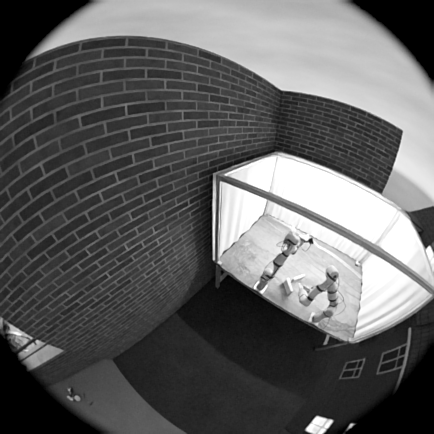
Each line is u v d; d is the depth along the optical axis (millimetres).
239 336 1510
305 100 1289
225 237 1652
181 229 1165
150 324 1370
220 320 1696
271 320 1673
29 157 199
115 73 326
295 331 1492
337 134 1253
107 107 399
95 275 656
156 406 564
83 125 356
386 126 733
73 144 359
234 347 1386
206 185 1176
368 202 1234
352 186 1323
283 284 1418
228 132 1084
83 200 494
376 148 963
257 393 827
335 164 1449
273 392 806
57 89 167
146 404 549
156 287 1203
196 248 1472
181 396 772
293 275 1502
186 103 689
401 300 427
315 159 1609
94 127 401
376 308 714
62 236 438
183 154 864
